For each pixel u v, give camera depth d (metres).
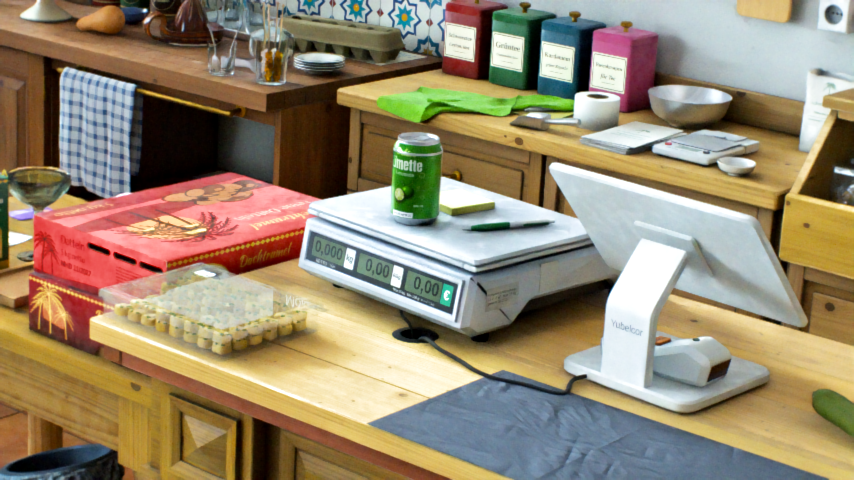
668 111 3.729
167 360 2.347
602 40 3.871
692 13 3.881
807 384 2.341
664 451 2.106
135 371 2.640
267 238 2.699
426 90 3.931
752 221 2.118
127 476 4.169
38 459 3.043
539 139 3.631
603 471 2.043
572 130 3.695
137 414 2.659
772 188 3.346
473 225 2.475
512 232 2.484
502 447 2.092
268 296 2.555
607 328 2.273
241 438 2.353
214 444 2.381
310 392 2.223
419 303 2.415
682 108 3.710
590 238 2.506
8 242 3.039
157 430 2.496
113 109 4.153
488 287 2.376
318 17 4.352
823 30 3.695
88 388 2.730
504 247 2.417
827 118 3.341
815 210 3.250
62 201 3.448
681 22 3.902
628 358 2.258
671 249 2.257
